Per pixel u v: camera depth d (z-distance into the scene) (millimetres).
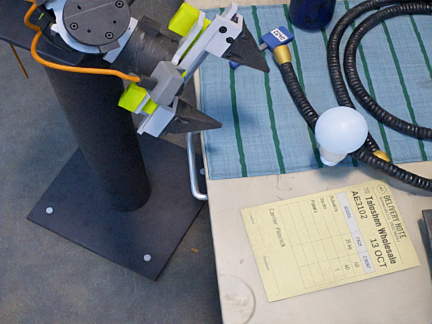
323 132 710
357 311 720
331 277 737
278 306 724
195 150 1823
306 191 792
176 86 604
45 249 1681
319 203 781
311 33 906
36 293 1623
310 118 820
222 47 652
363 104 839
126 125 1313
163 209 1723
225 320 716
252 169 804
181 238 1685
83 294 1624
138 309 1607
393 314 718
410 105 849
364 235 761
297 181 799
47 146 1828
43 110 1886
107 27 568
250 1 937
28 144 1831
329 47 877
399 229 765
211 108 846
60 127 1858
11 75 1947
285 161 810
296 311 721
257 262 746
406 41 901
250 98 853
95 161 1410
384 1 920
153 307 1609
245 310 722
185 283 1640
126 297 1621
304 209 777
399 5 913
